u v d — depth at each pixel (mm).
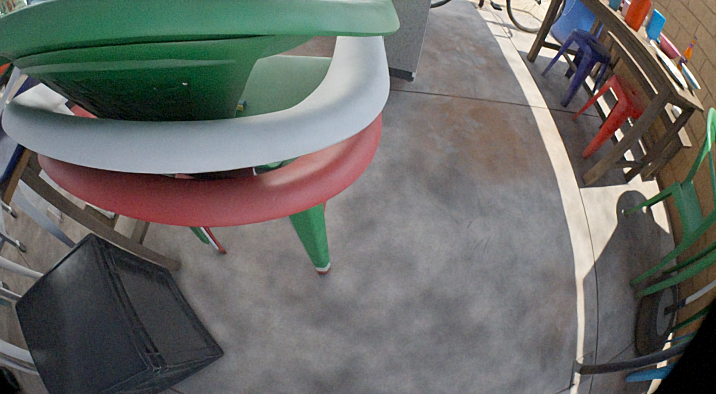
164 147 110
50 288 292
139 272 559
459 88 1384
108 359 234
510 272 733
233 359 566
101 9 57
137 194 152
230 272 782
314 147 152
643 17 538
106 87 150
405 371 546
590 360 331
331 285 767
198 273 765
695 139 455
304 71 587
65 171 148
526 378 415
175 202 158
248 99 542
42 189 278
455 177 1027
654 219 650
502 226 863
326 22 105
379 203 967
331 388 517
